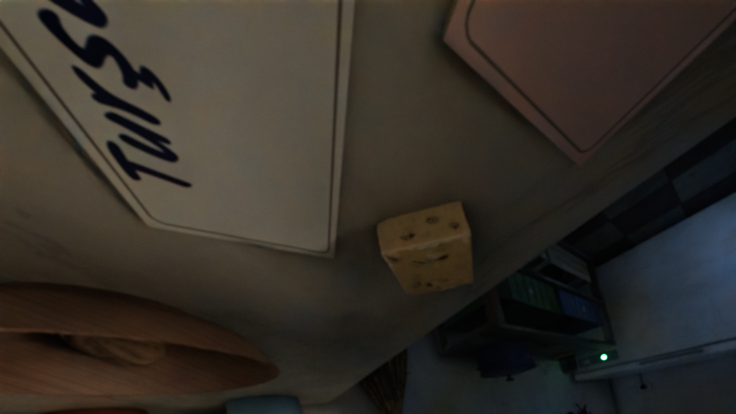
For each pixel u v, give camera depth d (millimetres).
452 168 83
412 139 73
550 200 103
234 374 198
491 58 57
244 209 85
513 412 1179
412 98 64
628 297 1261
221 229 91
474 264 140
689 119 79
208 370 194
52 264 97
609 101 70
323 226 97
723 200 965
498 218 109
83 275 105
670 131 82
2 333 123
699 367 1574
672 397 1708
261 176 75
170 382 188
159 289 121
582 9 52
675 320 1144
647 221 1083
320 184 80
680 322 1132
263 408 418
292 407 456
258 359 144
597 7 52
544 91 65
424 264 110
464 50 55
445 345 924
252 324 170
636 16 54
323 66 55
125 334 95
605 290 1332
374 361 315
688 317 1109
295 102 60
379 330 215
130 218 84
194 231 90
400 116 67
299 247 105
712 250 1014
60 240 88
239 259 109
